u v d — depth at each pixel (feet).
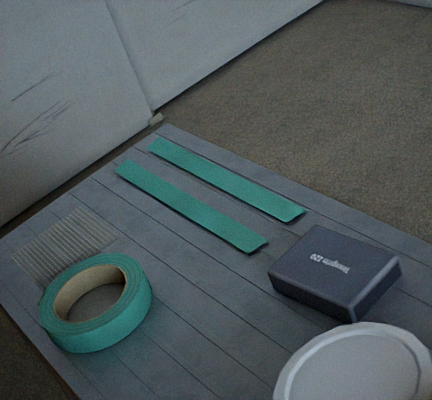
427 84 6.163
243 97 6.912
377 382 1.581
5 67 6.016
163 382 2.148
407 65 6.497
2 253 2.941
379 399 1.544
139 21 6.797
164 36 6.994
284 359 2.086
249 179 2.827
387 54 6.751
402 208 5.054
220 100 6.999
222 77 7.356
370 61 6.741
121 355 2.283
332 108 6.307
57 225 2.971
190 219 2.741
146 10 6.808
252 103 6.775
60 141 6.500
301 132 6.161
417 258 2.235
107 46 6.523
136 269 2.465
